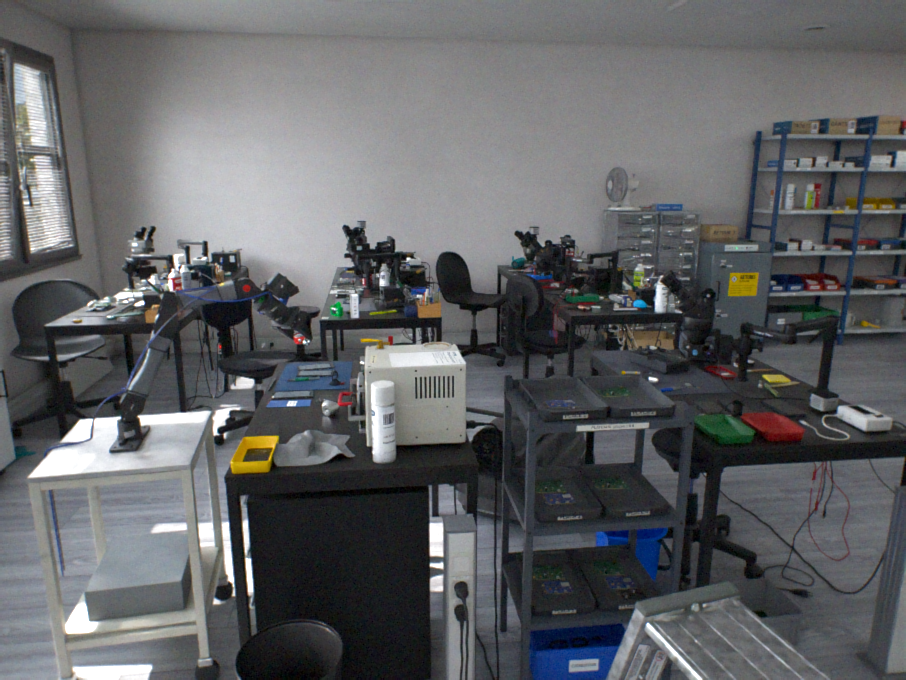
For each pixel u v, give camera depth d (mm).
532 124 5748
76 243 5097
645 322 3804
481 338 6100
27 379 4357
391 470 1781
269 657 1812
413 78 5540
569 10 4606
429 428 1898
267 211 5646
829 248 5976
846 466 3543
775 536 2852
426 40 5483
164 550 2153
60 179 4940
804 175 6163
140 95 5315
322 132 5551
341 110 5529
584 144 5844
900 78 6059
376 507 1855
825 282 6011
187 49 5279
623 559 2207
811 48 5893
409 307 3744
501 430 2732
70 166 5076
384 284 4305
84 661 2112
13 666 2090
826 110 6043
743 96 5919
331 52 5414
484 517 3007
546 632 2206
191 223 5592
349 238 4437
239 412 4031
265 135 5501
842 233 6347
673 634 1113
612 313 3799
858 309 6559
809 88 5976
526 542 1827
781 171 5638
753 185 6035
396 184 5725
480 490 2836
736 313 5784
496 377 5105
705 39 5572
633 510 1859
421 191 5765
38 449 3749
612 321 3777
